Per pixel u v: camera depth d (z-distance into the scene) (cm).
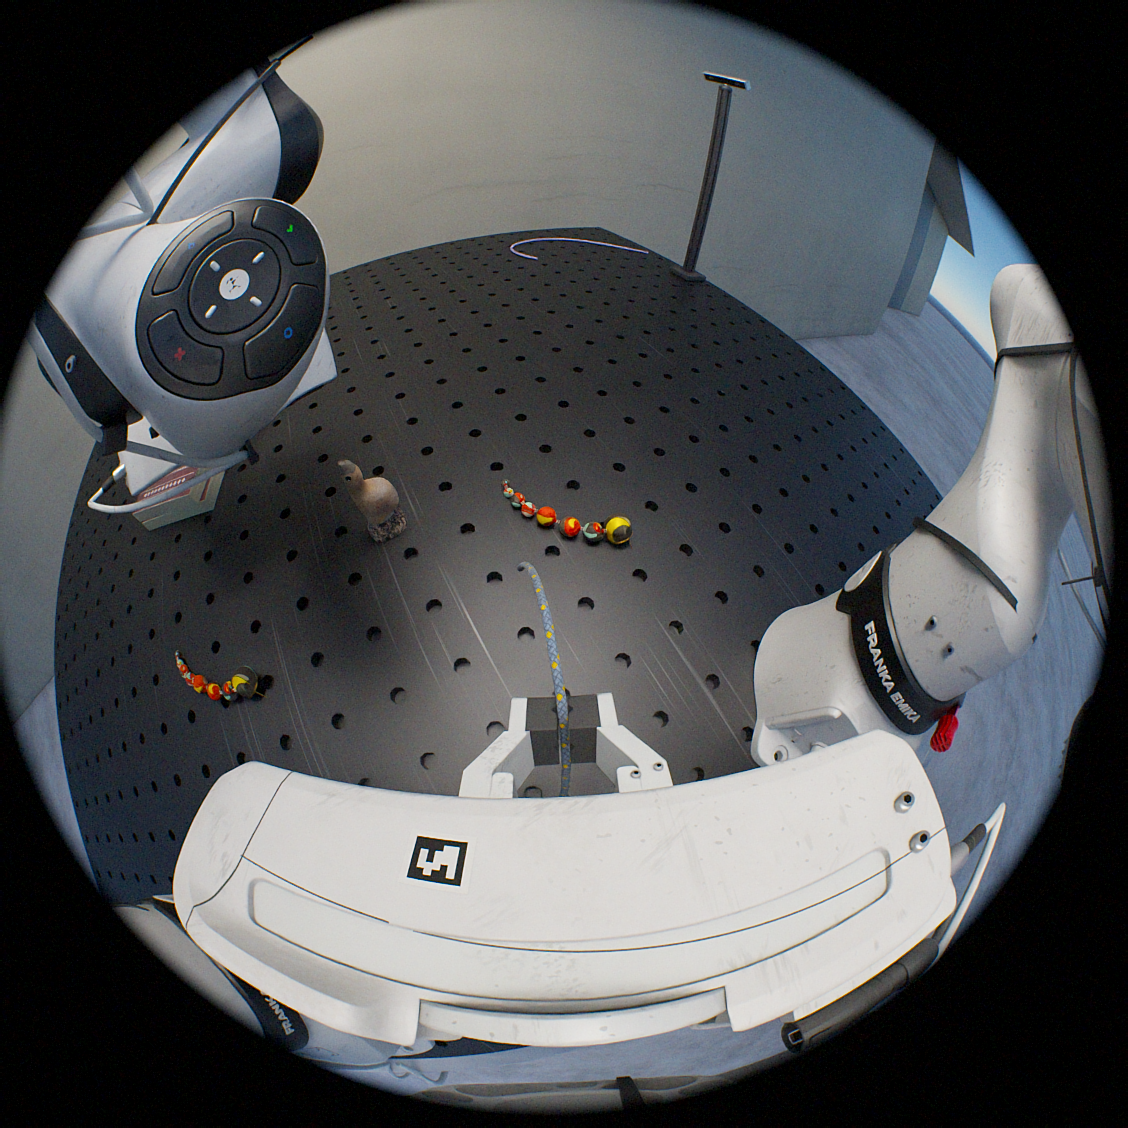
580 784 23.9
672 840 6.6
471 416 40.6
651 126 66.1
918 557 14.5
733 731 26.0
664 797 7.8
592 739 11.5
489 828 7.3
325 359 22.0
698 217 57.0
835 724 19.3
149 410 7.2
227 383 7.9
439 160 60.3
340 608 29.1
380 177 57.3
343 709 25.1
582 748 11.7
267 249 6.9
